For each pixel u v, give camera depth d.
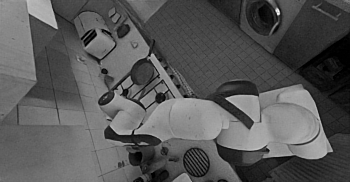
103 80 1.281
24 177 0.268
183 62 2.035
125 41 1.304
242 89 0.288
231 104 0.286
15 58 0.263
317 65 1.384
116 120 0.439
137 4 2.745
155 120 0.326
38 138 0.328
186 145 0.863
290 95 0.450
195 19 2.112
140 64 1.104
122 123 0.434
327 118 1.284
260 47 1.652
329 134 1.256
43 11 0.677
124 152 0.925
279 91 0.779
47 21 0.652
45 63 0.850
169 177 0.863
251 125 0.274
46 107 0.686
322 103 1.321
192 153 0.821
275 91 0.787
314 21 0.905
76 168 0.354
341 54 1.341
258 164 1.419
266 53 1.611
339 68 1.266
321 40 0.948
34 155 0.302
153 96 1.050
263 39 1.519
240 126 0.276
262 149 0.277
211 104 0.274
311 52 1.077
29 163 0.287
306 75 1.366
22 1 0.386
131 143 0.388
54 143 0.349
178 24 2.224
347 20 0.753
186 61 2.019
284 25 1.160
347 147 0.915
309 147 0.389
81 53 1.266
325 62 1.327
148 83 1.044
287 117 0.262
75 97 0.876
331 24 0.832
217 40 1.893
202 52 1.948
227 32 1.860
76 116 0.793
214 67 1.828
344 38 1.315
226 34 1.859
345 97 1.150
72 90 0.892
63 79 0.888
